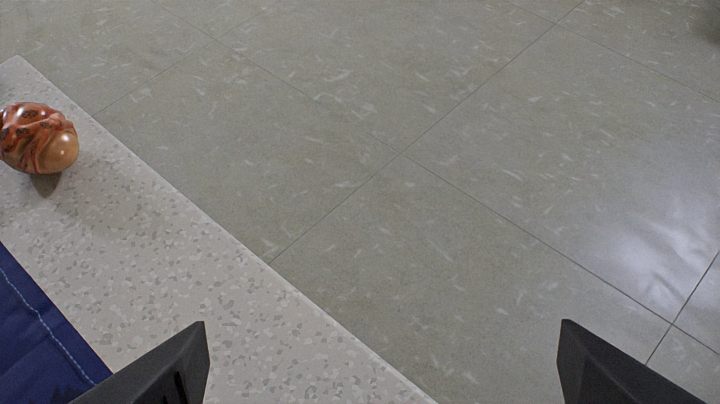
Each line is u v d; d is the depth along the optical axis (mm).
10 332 258
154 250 284
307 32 1630
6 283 273
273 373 245
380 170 1323
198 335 120
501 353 1059
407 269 1170
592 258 1170
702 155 1324
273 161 1349
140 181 310
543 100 1443
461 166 1323
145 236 289
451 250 1193
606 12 1655
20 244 288
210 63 1565
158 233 290
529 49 1561
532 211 1244
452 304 1121
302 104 1458
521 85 1477
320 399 238
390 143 1371
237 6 1718
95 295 269
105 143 328
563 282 1141
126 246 285
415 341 1078
